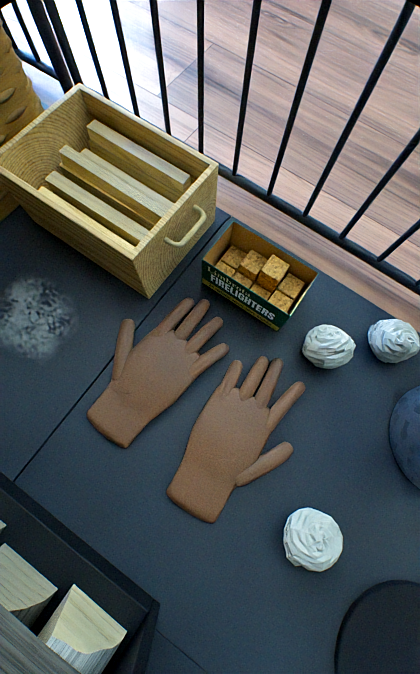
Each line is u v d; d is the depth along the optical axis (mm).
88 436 354
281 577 324
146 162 367
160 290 408
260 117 518
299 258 439
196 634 307
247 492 345
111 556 322
